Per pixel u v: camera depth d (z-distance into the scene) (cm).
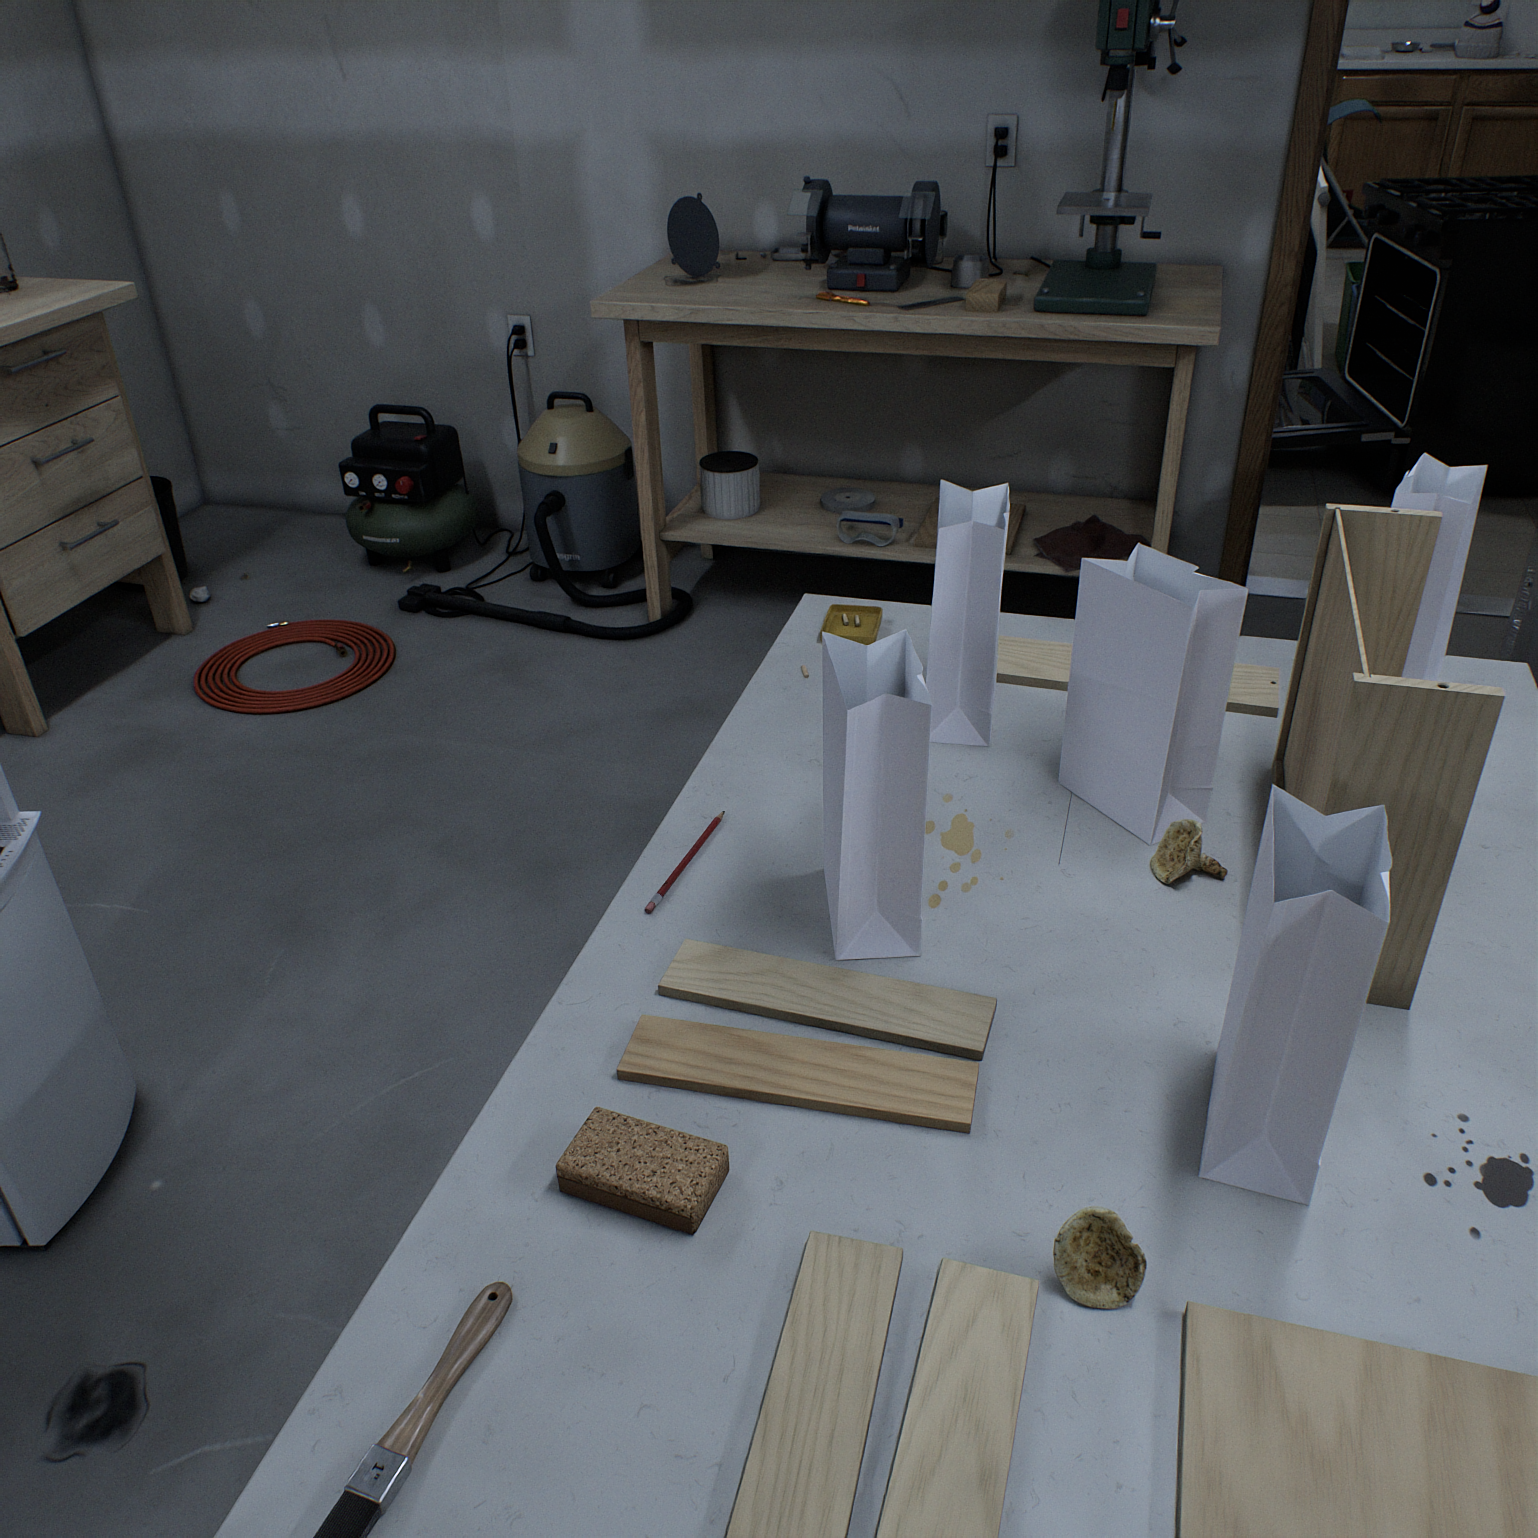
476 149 358.4
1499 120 675.1
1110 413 348.2
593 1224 94.2
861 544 336.7
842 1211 94.6
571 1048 109.2
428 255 378.0
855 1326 85.5
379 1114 211.2
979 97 318.2
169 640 357.4
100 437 319.3
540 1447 80.5
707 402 370.4
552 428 358.7
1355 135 695.7
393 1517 77.1
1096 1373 83.6
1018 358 295.3
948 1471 77.3
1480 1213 93.0
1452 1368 81.9
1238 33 297.1
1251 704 151.0
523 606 369.4
